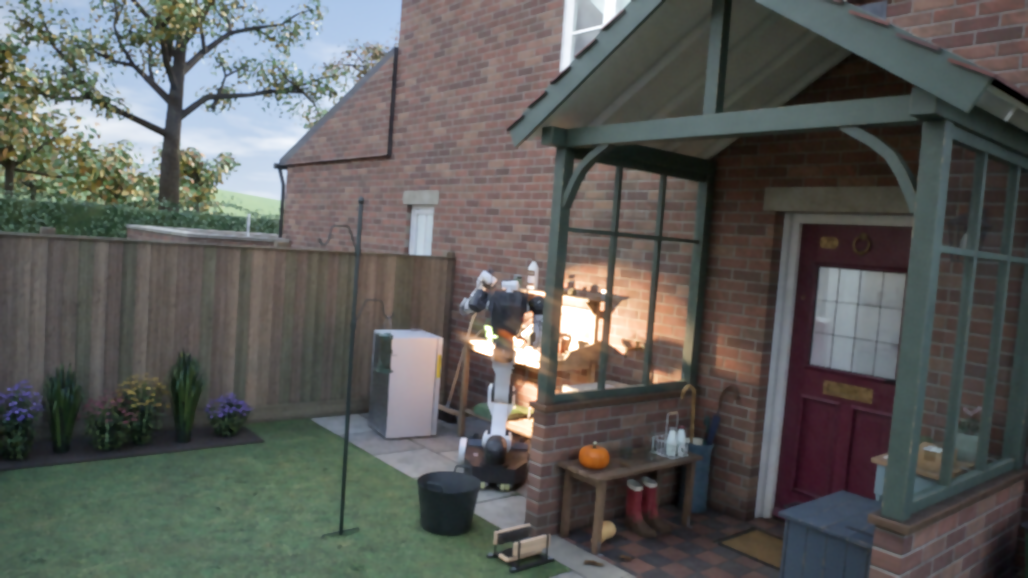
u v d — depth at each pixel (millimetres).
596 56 3641
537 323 5218
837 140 4312
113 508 4186
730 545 4327
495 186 6892
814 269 4666
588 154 3961
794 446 4758
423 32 7950
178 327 5777
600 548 4080
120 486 4535
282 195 10882
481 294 5297
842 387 4518
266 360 6254
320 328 6543
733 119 3233
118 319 5490
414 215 8149
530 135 4122
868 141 2780
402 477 5145
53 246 5180
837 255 4561
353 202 9153
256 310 6160
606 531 4247
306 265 6400
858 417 4444
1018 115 2903
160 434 5648
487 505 4727
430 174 7777
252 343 6167
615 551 4126
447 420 6754
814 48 4196
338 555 3827
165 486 4601
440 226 7606
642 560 4035
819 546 3061
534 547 3889
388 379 6033
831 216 4545
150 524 4013
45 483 4473
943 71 2385
